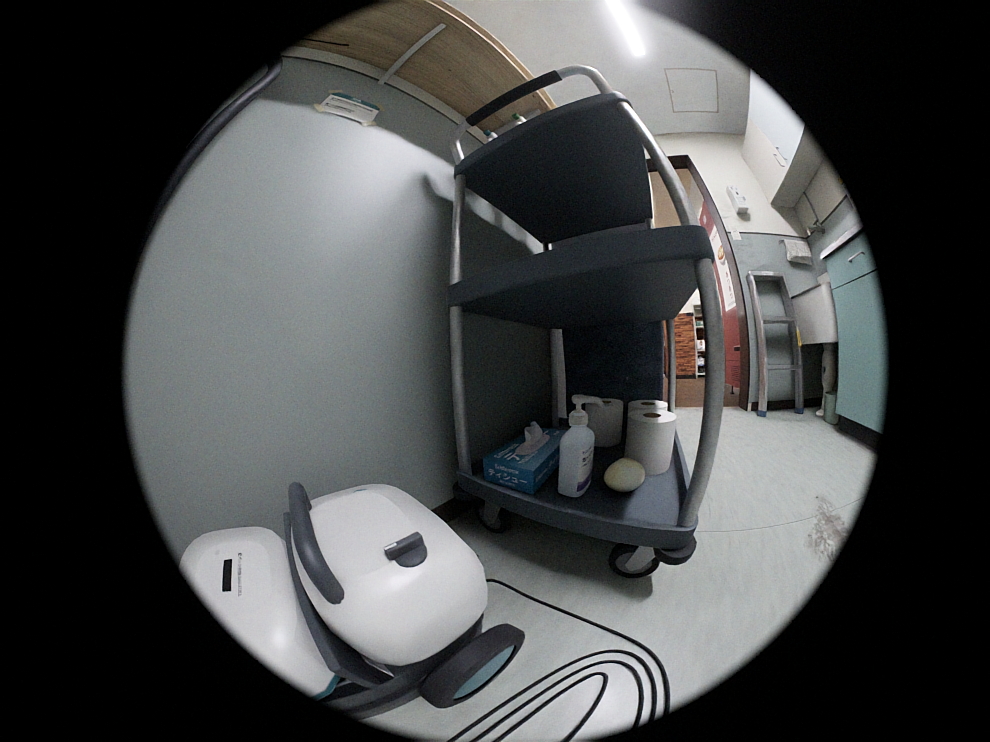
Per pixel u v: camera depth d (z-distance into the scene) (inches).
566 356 29.52
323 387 9.79
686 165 33.57
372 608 2.31
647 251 7.12
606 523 8.42
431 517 6.80
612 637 4.04
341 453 10.28
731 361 47.19
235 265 4.50
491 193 17.86
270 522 5.17
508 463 14.70
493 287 12.18
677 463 13.35
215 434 3.69
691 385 76.73
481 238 21.14
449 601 3.56
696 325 97.45
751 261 26.45
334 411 10.25
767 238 20.80
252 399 6.06
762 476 10.58
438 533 5.85
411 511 6.82
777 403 23.98
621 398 25.19
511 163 13.64
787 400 21.61
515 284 11.32
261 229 5.32
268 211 5.30
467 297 13.54
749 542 5.08
